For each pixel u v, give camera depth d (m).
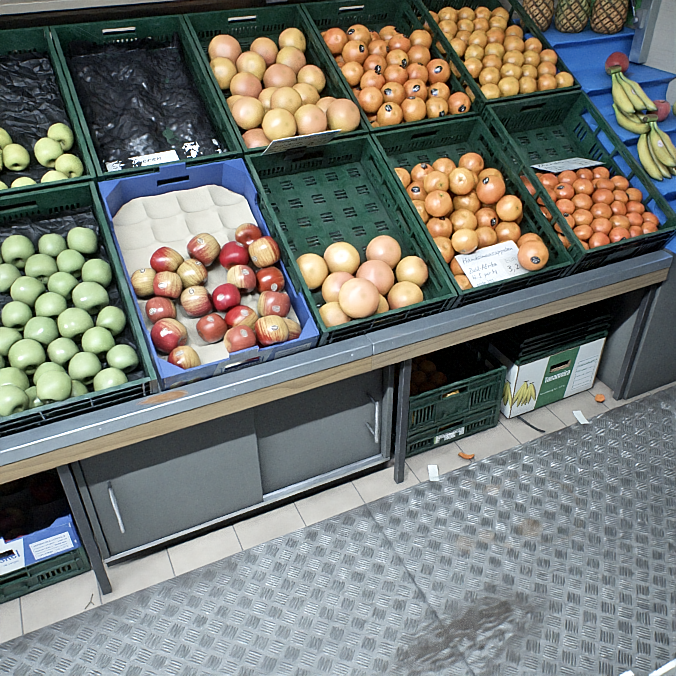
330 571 1.880
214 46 2.099
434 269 1.842
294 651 1.690
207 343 1.693
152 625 1.751
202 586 1.844
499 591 1.823
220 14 2.157
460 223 1.960
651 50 2.454
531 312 1.940
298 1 2.316
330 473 2.078
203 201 1.908
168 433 1.689
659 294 2.195
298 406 1.872
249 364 1.647
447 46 2.231
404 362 1.852
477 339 2.421
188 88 2.090
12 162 1.778
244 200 1.919
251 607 1.791
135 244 1.796
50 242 1.663
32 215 1.731
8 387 1.410
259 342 1.644
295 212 1.949
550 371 2.346
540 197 1.998
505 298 1.898
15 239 1.632
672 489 2.113
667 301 2.238
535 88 2.195
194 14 2.123
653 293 2.195
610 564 1.891
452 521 2.018
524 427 2.349
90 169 1.754
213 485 1.857
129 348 1.578
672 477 2.154
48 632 1.737
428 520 2.022
